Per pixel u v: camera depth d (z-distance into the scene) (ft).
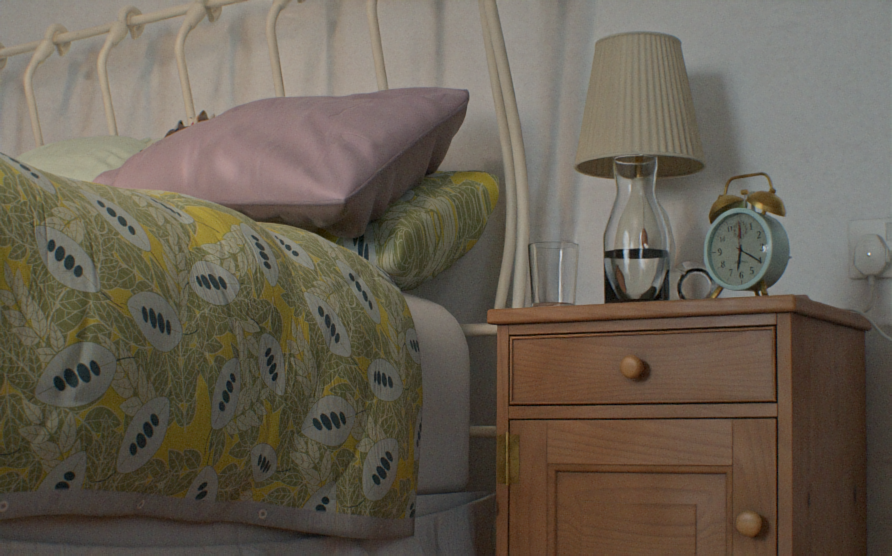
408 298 6.238
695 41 6.818
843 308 5.877
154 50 8.862
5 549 3.965
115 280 4.162
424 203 6.461
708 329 5.300
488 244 7.350
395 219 6.235
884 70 6.281
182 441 4.366
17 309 3.842
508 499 5.707
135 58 8.951
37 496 3.882
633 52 6.259
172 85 8.737
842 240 6.316
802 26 6.520
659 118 6.164
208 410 4.474
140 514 4.375
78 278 4.035
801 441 5.180
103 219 4.305
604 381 5.528
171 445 4.321
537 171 7.233
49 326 3.894
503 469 5.722
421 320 6.169
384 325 5.536
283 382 4.895
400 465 5.426
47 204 4.093
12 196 3.972
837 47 6.415
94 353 3.973
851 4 6.396
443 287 7.475
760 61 6.621
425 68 7.684
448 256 6.652
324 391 5.075
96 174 7.138
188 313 4.493
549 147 7.209
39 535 4.117
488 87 7.448
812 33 6.489
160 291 4.362
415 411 5.667
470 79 7.516
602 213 7.005
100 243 4.194
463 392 6.363
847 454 5.759
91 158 7.223
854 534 5.817
